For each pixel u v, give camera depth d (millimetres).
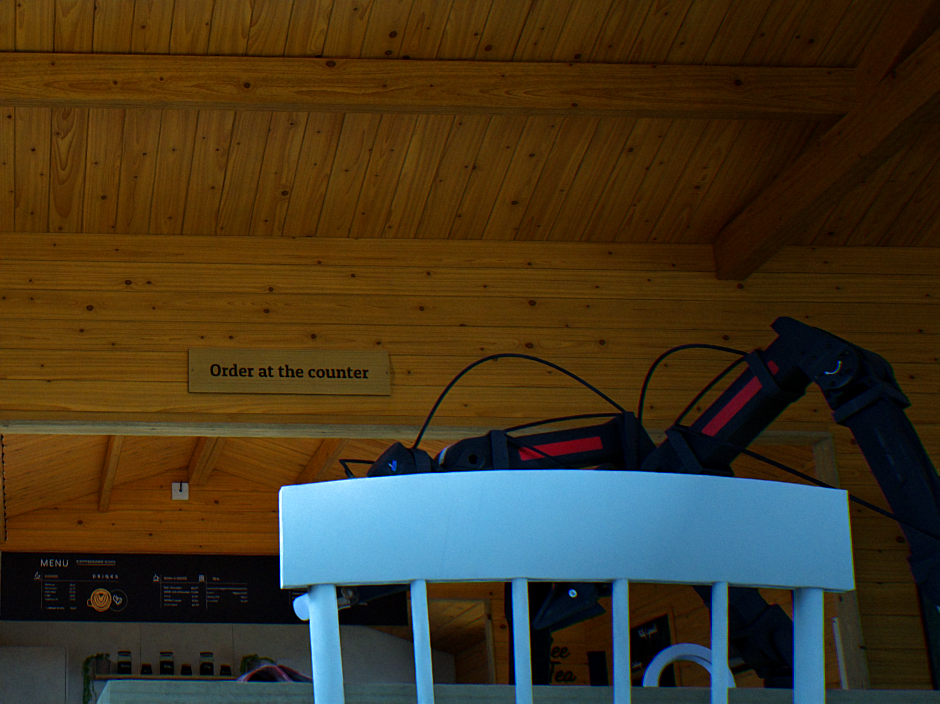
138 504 9406
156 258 6344
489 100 5501
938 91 4852
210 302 6288
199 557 9261
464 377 6209
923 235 6369
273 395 6168
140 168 6051
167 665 11308
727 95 5526
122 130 5878
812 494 1396
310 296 6305
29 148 5960
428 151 5967
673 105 5509
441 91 5508
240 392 6150
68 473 8776
